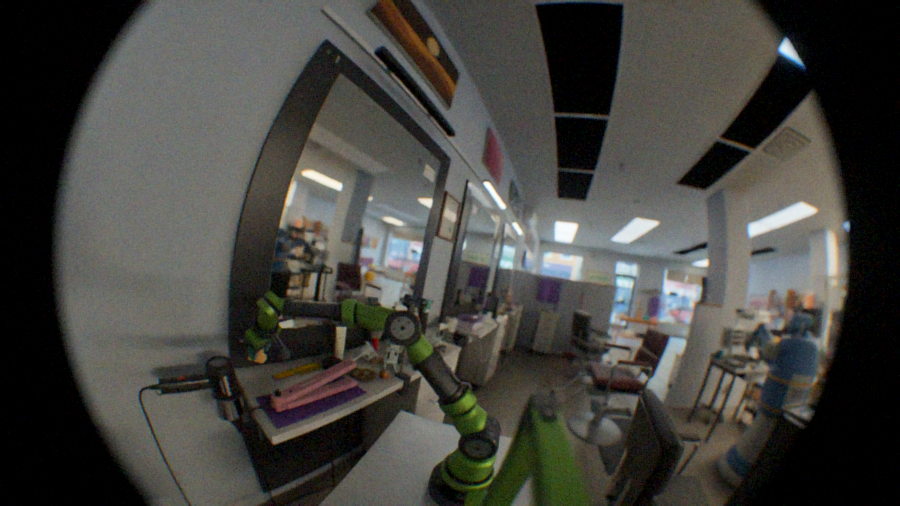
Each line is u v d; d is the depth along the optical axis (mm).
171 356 275
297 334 681
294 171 604
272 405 373
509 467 171
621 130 1682
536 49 1156
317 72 557
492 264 2895
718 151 1139
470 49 1299
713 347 1410
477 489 317
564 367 3079
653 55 765
